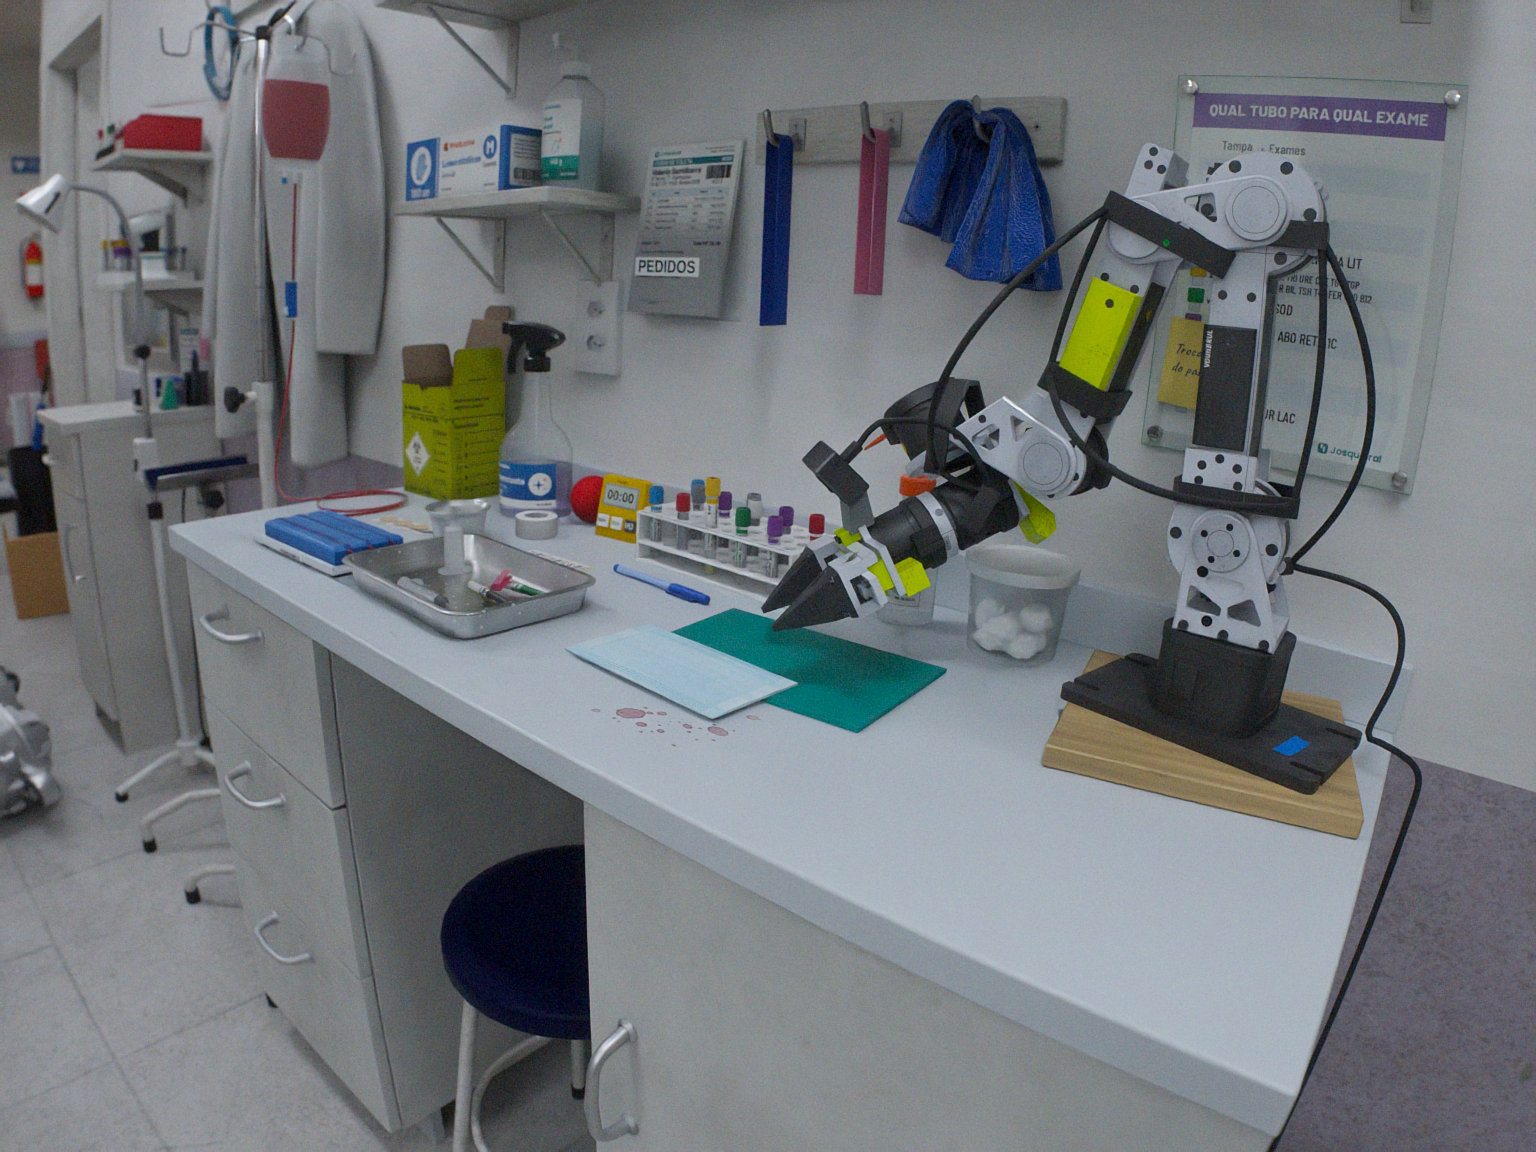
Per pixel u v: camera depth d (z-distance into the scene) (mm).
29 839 1767
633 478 1160
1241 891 503
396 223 1523
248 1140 1163
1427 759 711
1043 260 589
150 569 2126
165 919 1601
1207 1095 380
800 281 1033
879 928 486
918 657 842
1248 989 421
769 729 689
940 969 465
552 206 1113
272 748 1062
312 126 1214
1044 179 834
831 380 1034
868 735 687
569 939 964
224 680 1134
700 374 1152
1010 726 712
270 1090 1260
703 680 747
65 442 1957
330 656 940
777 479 1109
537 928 977
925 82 886
